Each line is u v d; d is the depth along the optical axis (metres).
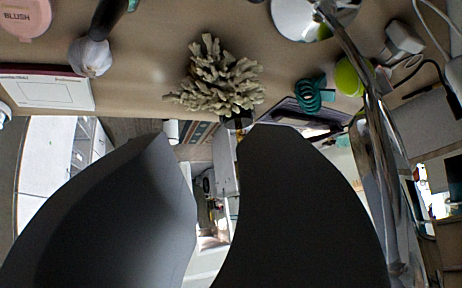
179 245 0.077
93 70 0.137
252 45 0.199
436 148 0.346
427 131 0.373
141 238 0.054
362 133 0.069
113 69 0.189
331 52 0.218
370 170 0.055
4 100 0.146
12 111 0.177
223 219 5.423
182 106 0.311
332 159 4.197
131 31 0.147
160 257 0.063
